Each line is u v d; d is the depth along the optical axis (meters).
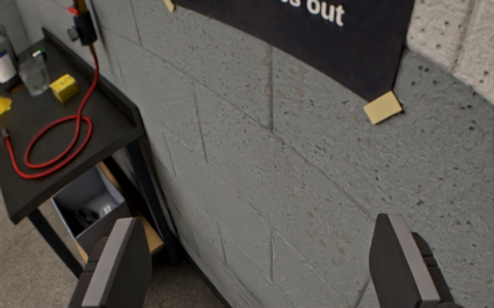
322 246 0.579
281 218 0.638
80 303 0.087
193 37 0.465
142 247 0.110
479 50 0.182
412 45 0.228
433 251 0.371
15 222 0.878
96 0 0.636
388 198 0.382
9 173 0.930
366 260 0.497
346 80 0.310
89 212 1.523
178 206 1.226
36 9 1.290
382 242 0.106
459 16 0.174
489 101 0.208
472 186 0.274
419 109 0.269
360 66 0.284
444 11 0.180
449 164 0.281
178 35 0.493
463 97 0.224
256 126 0.510
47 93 1.113
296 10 0.287
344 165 0.409
